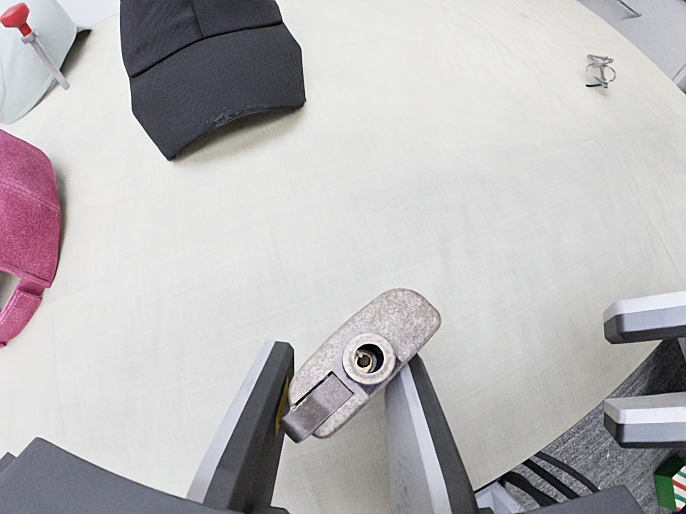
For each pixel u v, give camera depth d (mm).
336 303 160
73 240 171
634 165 215
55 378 133
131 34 160
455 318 157
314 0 310
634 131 239
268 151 199
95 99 237
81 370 137
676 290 163
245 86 168
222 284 162
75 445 118
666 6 403
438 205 185
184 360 145
